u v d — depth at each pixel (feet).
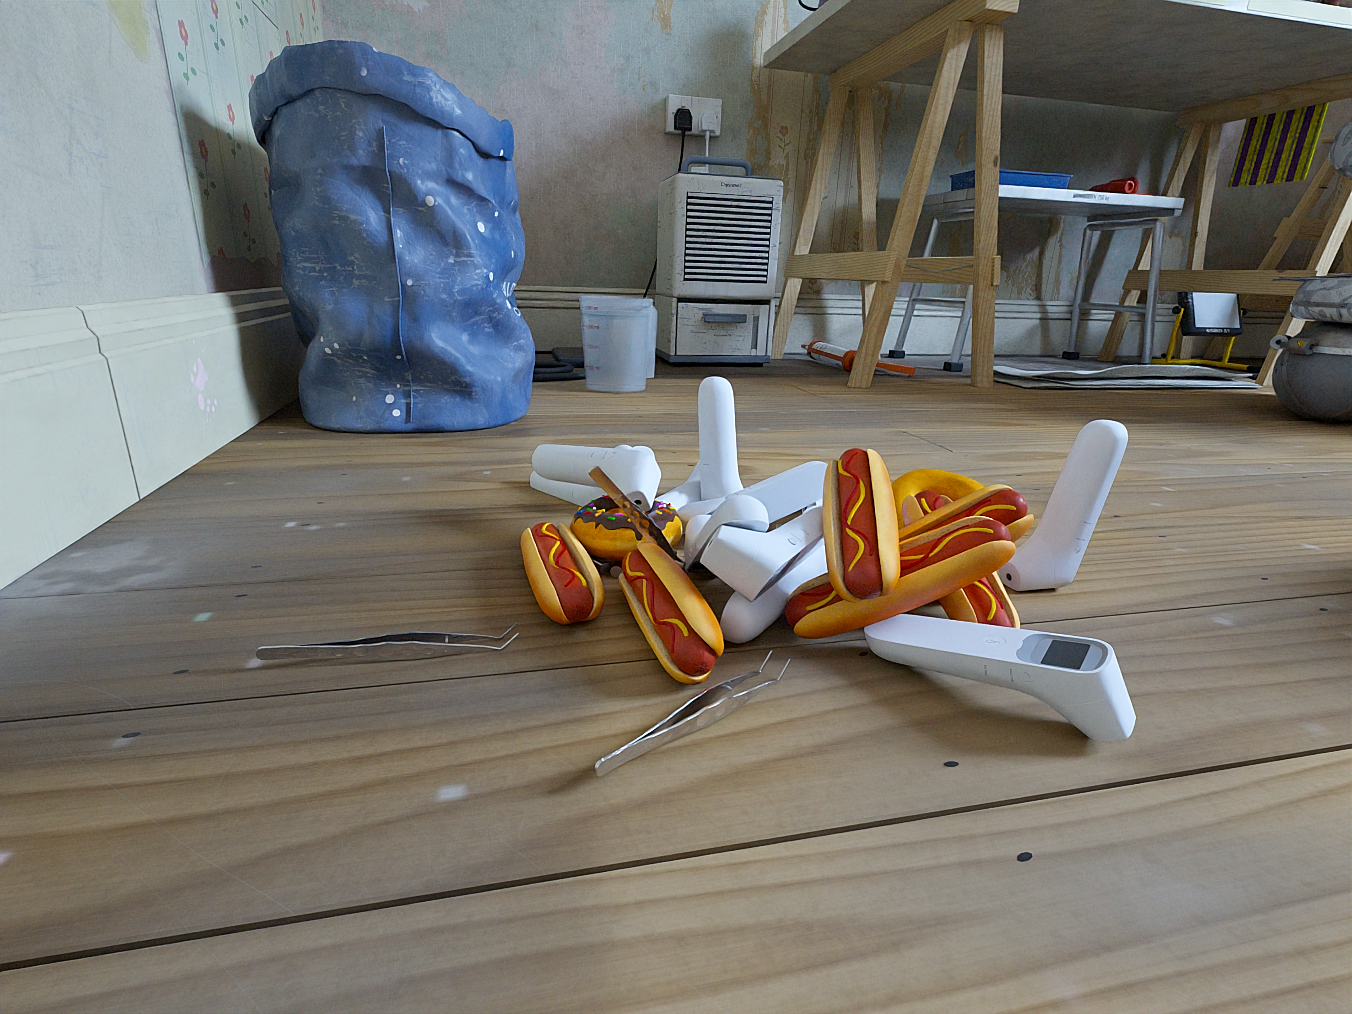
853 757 1.140
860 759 1.136
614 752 1.057
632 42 5.830
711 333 5.746
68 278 2.031
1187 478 2.911
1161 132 7.202
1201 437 3.733
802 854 0.946
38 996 0.732
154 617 1.504
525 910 0.849
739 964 0.791
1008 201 6.009
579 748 1.139
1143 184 7.352
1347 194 5.463
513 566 1.834
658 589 1.467
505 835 0.959
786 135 6.360
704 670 1.273
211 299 2.907
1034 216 7.187
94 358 2.012
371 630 1.481
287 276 3.084
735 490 2.184
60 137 2.024
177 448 2.479
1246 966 0.810
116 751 1.095
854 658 1.438
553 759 1.111
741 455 3.030
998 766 1.131
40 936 0.796
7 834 0.932
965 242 7.107
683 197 5.340
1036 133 6.898
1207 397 5.150
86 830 0.943
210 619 1.503
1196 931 0.852
